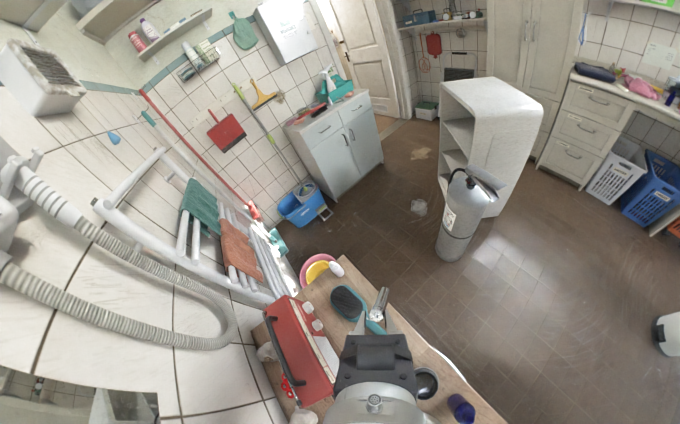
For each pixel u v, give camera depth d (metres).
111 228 0.243
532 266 0.748
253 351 0.402
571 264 0.594
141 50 0.560
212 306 0.404
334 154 1.464
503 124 0.548
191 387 0.191
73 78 0.162
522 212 0.958
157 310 0.247
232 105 1.145
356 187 1.832
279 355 0.250
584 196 0.701
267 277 0.686
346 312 0.383
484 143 0.649
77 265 0.140
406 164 1.750
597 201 0.613
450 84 0.784
